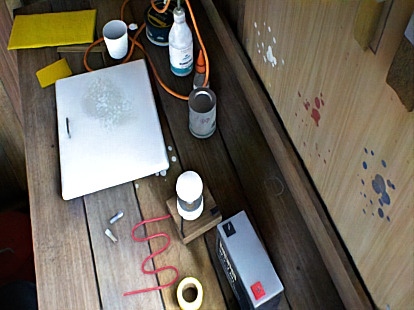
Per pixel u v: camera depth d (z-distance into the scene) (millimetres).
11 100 1565
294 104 832
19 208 1891
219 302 804
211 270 837
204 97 985
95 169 936
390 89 545
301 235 878
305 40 732
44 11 1270
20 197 1918
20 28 1223
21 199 1912
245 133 1022
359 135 637
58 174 958
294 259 850
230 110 1061
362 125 623
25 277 1547
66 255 854
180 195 825
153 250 860
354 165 669
